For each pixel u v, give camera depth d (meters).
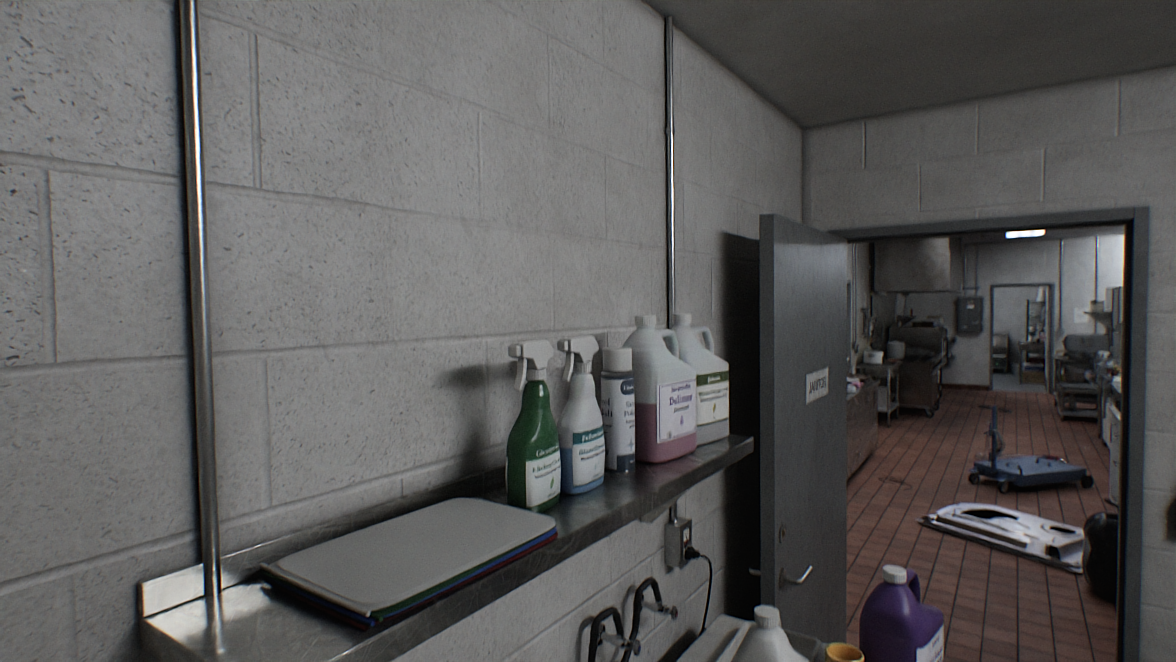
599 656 1.412
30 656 0.591
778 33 1.736
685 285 1.758
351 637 0.615
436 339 1.004
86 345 0.625
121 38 0.646
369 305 0.899
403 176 0.946
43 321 0.597
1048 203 2.218
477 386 1.082
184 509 0.701
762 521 1.862
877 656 1.267
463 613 0.717
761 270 1.831
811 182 2.680
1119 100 2.096
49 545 0.602
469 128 1.059
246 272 0.754
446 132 1.016
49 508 0.602
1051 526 4.816
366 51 0.890
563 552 0.875
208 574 0.705
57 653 0.608
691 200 1.785
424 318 0.983
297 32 0.804
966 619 3.575
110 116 0.639
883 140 2.513
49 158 0.599
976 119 2.330
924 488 6.086
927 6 1.588
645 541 1.583
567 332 1.297
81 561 0.623
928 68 2.013
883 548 4.624
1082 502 5.591
